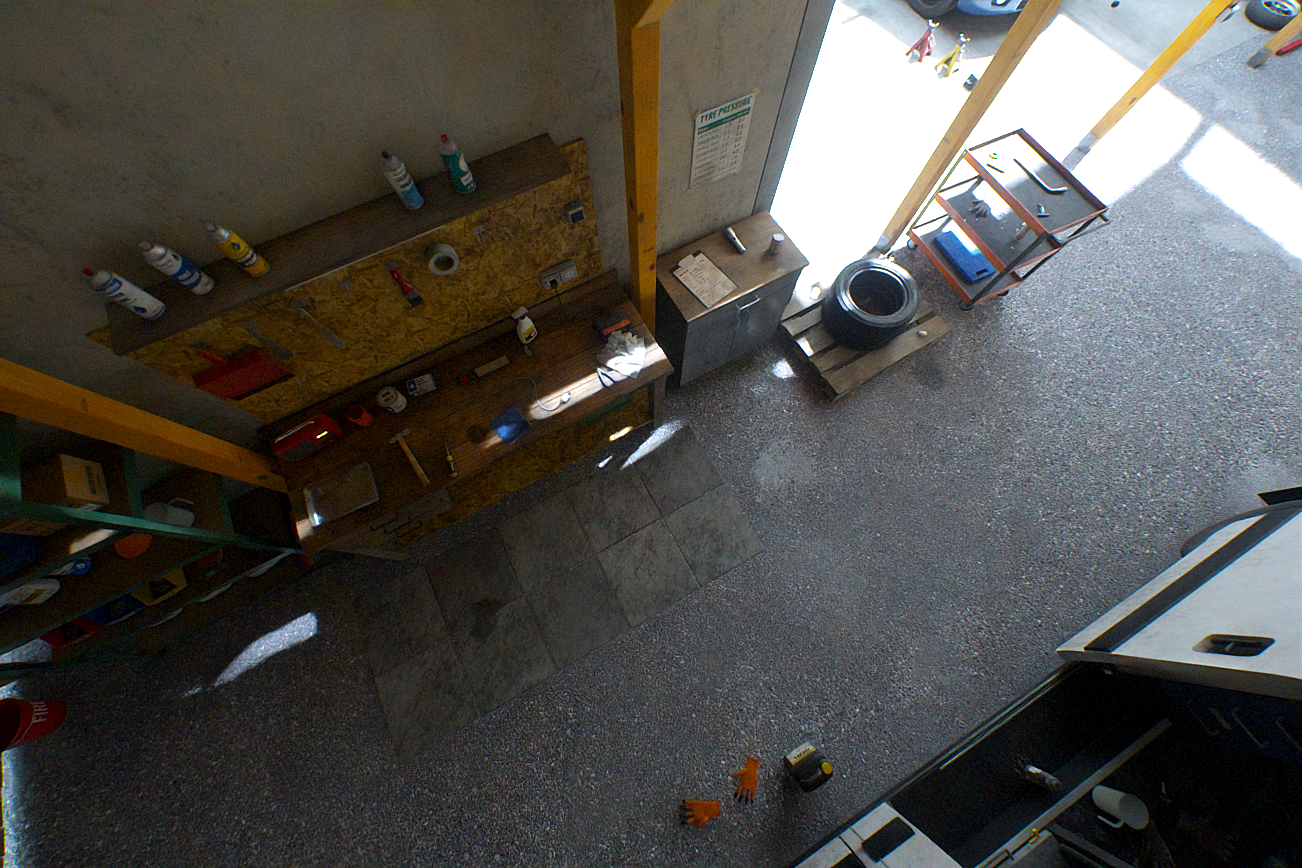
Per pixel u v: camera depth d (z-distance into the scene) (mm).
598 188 2102
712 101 2010
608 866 2465
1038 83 4547
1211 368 3443
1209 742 2114
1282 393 3357
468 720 2704
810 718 2690
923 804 2216
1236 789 2099
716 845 2488
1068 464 3199
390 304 2043
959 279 3558
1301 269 3737
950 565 2976
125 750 2682
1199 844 2031
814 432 3306
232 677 2804
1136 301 3649
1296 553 2064
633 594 2935
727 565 2989
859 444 3269
